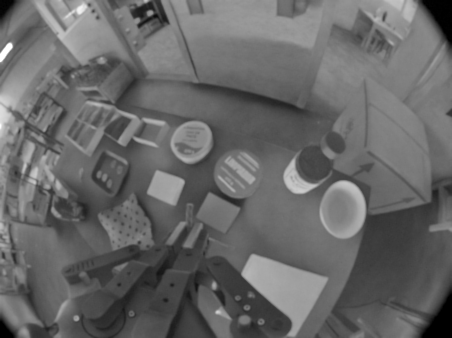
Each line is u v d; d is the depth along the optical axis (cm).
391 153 41.8
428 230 51.1
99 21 88.2
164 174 31.9
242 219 28.5
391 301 43.2
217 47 104.1
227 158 29.4
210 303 23.5
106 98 171.7
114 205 34.0
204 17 79.1
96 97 188.2
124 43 125.0
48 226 126.5
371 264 68.9
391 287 51.2
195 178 32.9
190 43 107.7
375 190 61.1
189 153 31.2
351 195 24.5
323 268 22.1
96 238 31.8
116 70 153.4
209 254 27.2
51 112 265.4
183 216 30.5
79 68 155.9
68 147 47.6
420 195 32.5
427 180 30.7
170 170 34.5
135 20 200.7
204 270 7.6
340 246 22.8
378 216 80.7
